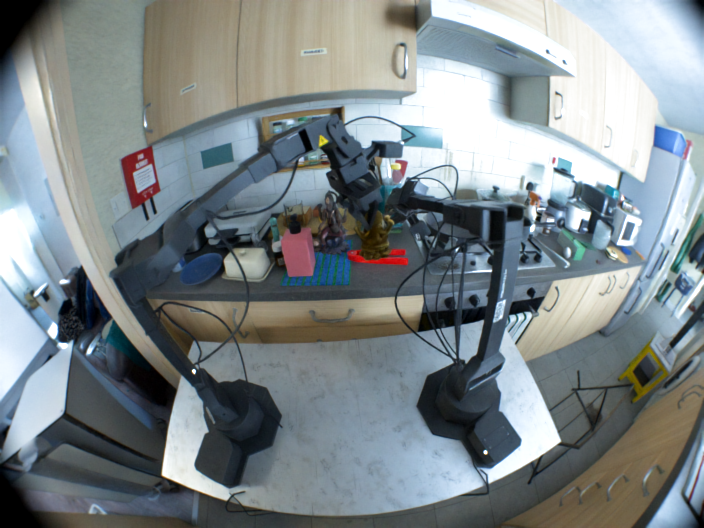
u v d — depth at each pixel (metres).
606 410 0.752
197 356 0.534
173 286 0.653
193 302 0.698
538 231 0.923
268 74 0.516
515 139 0.943
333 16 0.406
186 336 0.820
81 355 0.363
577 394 0.930
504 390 0.464
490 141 0.961
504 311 0.320
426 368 0.547
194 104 0.513
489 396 0.388
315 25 0.423
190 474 0.241
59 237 0.791
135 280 0.154
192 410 0.391
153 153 0.607
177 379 0.790
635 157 0.606
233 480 0.265
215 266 0.743
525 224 0.840
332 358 0.577
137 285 0.157
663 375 0.434
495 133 0.933
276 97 0.572
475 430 0.352
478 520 0.507
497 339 0.341
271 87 0.547
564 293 0.830
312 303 0.725
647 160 0.587
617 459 0.279
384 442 0.393
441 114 0.889
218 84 0.494
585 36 0.276
